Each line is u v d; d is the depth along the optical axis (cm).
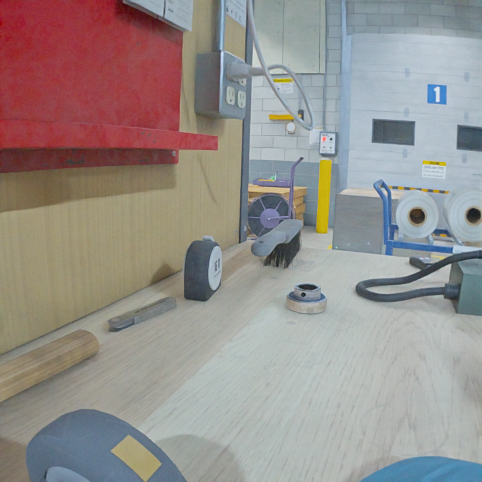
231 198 80.6
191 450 24.0
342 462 23.0
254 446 24.8
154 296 52.8
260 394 31.2
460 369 34.2
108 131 34.1
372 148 595.9
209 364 35.8
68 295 41.5
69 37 36.2
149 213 54.9
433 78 542.8
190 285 51.3
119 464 12.0
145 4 43.1
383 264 72.7
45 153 36.1
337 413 28.5
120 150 47.0
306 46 607.6
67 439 12.4
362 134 597.8
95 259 45.4
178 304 50.4
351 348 39.5
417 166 575.2
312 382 33.1
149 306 46.4
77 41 37.4
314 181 644.9
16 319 34.7
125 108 46.7
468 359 36.0
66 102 37.6
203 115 65.6
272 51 628.9
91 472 11.9
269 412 28.7
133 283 52.9
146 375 33.1
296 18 604.4
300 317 47.5
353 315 48.3
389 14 553.8
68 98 37.8
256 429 26.6
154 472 12.5
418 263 70.2
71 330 40.6
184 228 64.4
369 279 59.2
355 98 591.8
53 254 39.0
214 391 31.4
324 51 598.9
